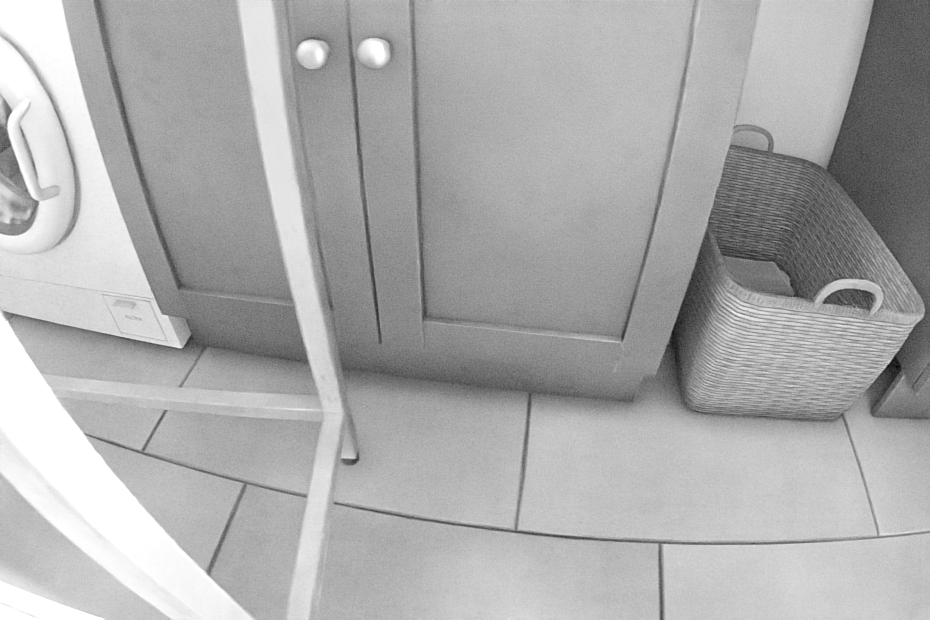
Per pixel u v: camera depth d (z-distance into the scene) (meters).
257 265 0.730
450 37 0.489
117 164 0.638
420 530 0.684
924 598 0.510
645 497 0.714
